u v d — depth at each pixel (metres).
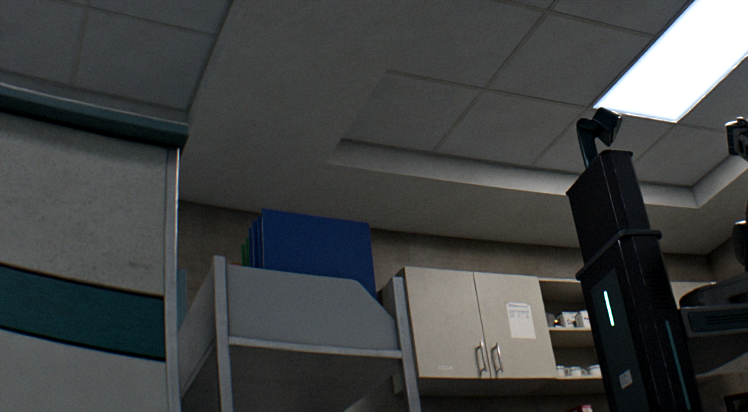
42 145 1.458
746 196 5.411
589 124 2.489
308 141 4.091
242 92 3.727
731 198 5.387
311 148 4.140
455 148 4.634
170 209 1.531
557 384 4.508
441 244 5.014
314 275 1.719
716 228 5.705
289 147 4.104
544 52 4.135
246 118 3.874
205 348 1.585
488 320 4.445
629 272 1.903
